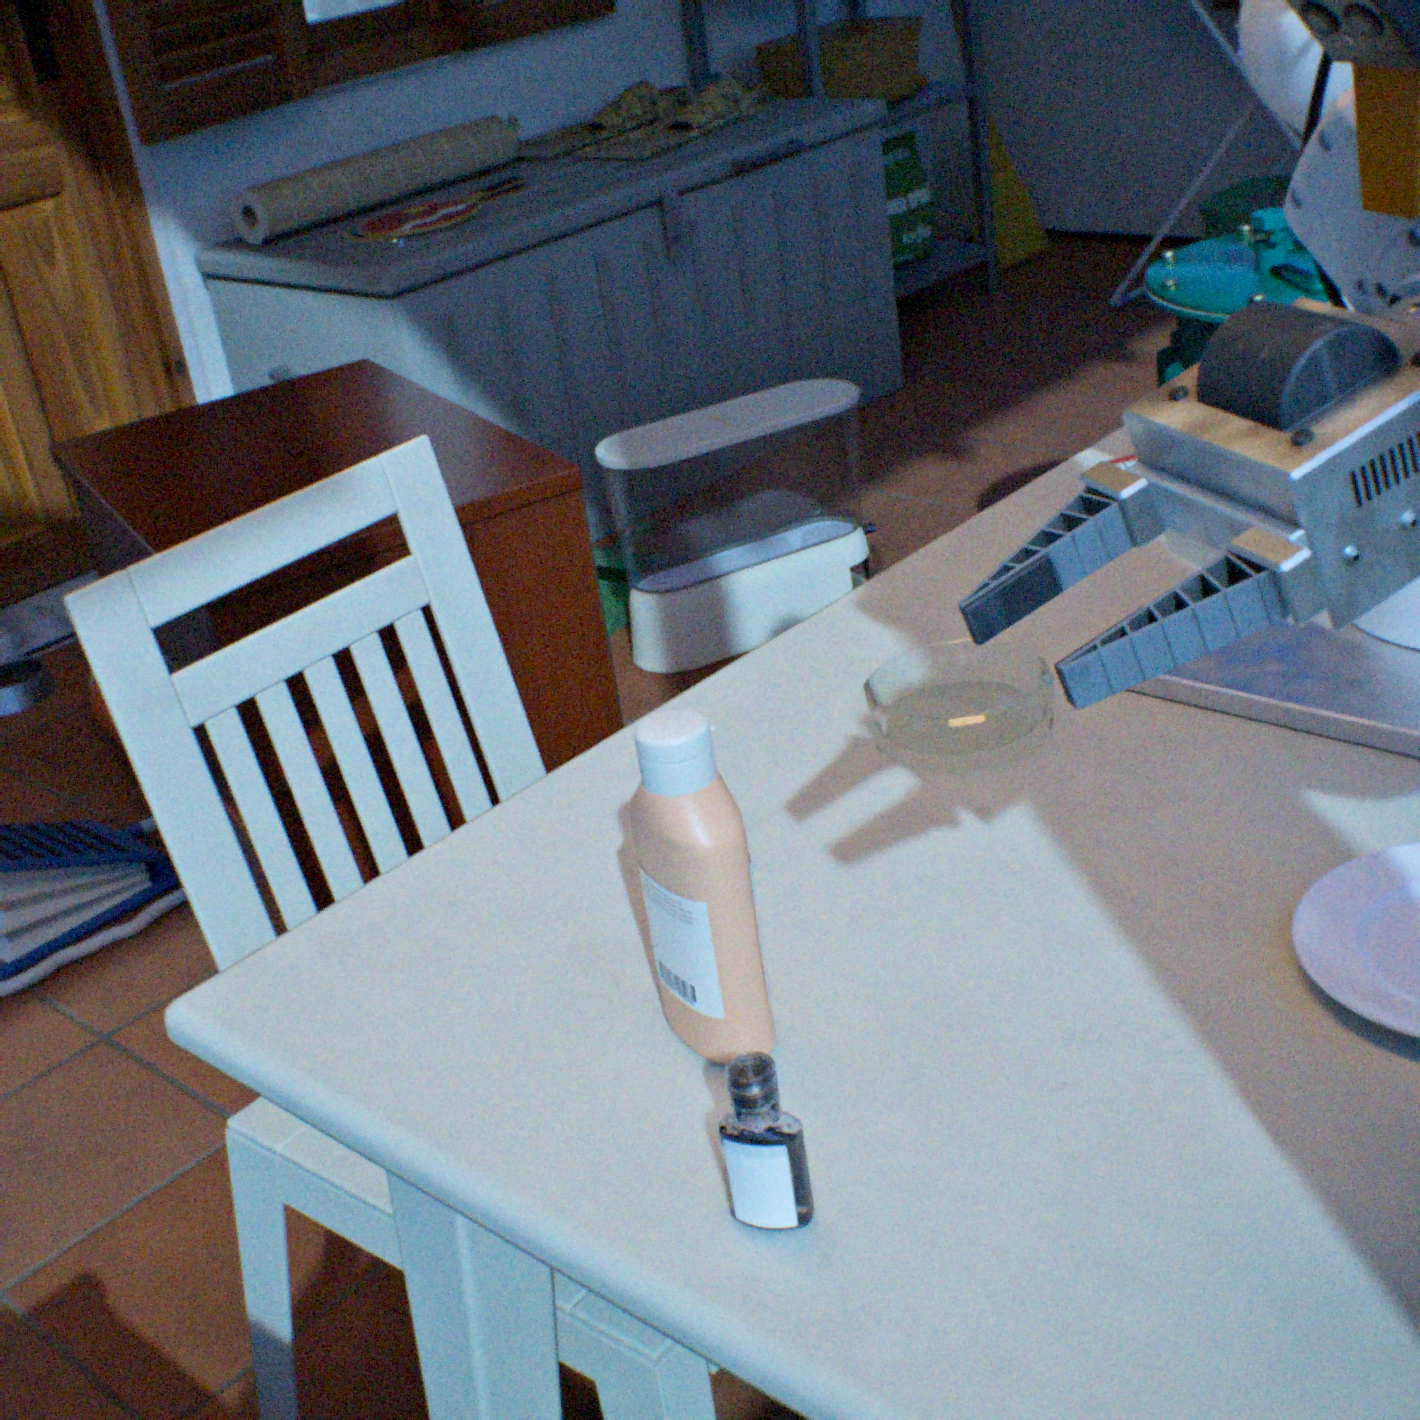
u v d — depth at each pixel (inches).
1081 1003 33.74
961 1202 29.62
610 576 128.93
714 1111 32.48
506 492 74.72
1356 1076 30.97
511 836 42.05
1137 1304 27.24
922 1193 29.93
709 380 142.62
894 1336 27.34
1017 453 141.92
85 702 124.48
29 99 129.67
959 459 142.51
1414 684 41.20
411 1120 33.43
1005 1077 32.20
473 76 150.31
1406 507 21.40
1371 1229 27.90
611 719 80.81
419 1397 65.86
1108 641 21.14
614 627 122.27
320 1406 66.13
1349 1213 28.25
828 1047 33.63
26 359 132.78
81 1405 67.78
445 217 127.94
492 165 142.83
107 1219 76.84
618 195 131.59
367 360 95.52
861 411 155.98
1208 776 40.16
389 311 120.76
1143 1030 32.81
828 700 45.86
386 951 38.52
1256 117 178.50
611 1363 43.80
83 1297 72.87
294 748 54.57
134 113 124.50
